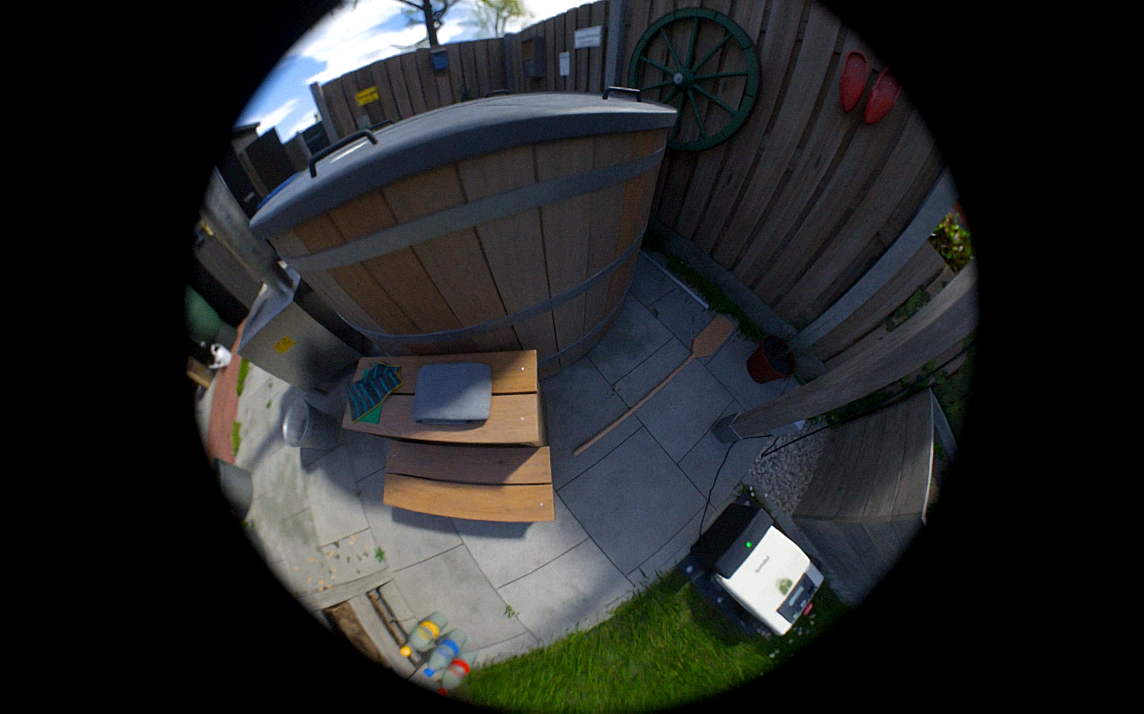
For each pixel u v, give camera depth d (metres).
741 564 0.439
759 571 0.420
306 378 0.749
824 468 0.711
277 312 0.494
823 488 0.614
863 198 0.457
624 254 0.755
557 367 1.037
